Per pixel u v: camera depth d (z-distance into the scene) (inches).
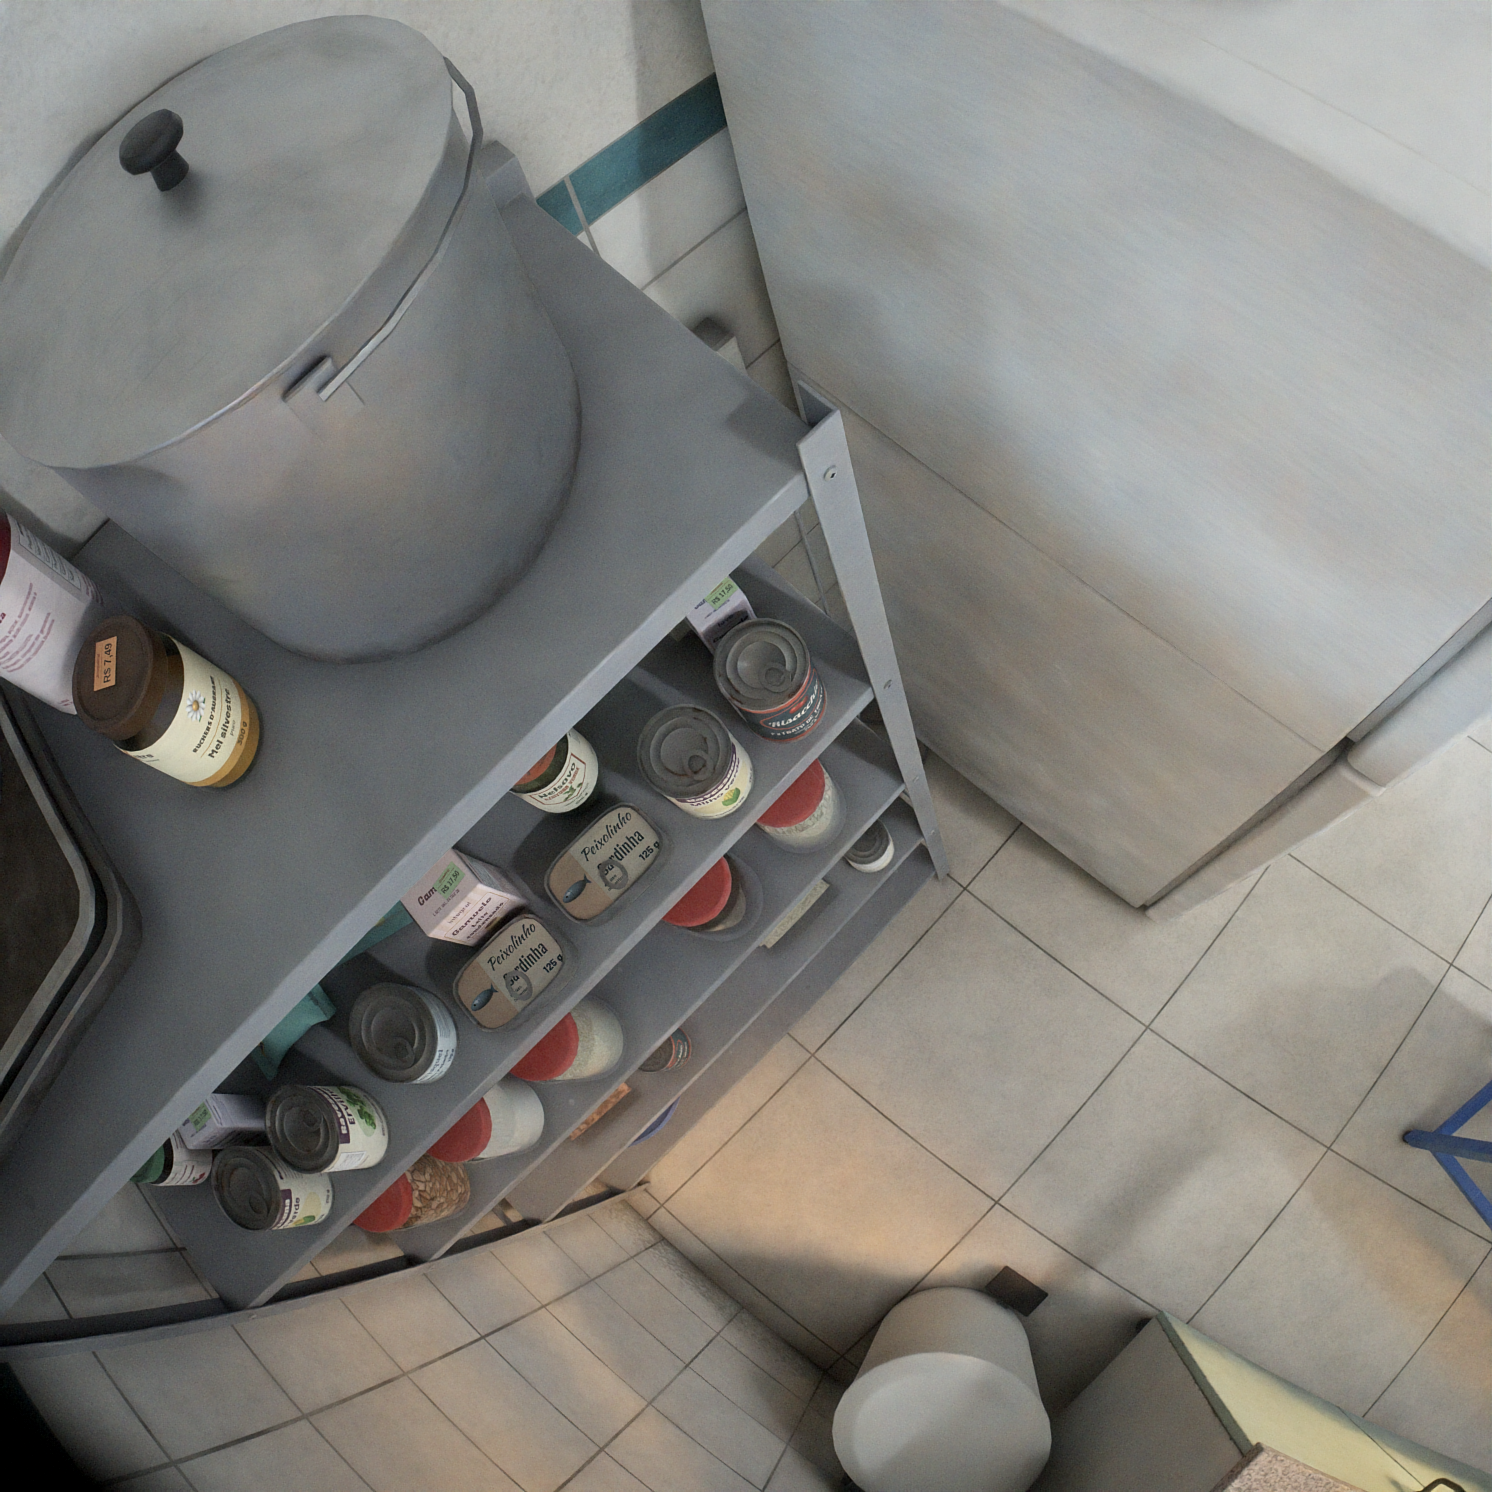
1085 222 21.88
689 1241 55.70
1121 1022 67.02
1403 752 27.90
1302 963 69.28
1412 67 18.13
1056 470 30.67
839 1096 63.30
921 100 22.78
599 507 20.50
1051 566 35.93
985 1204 58.81
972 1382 38.28
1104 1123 62.52
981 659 50.06
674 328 23.17
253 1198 18.46
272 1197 18.63
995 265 25.40
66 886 13.63
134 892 14.64
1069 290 24.00
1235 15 18.79
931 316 29.44
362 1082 23.77
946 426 33.88
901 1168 60.27
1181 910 61.43
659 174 31.67
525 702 18.02
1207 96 17.36
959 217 25.02
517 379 17.60
